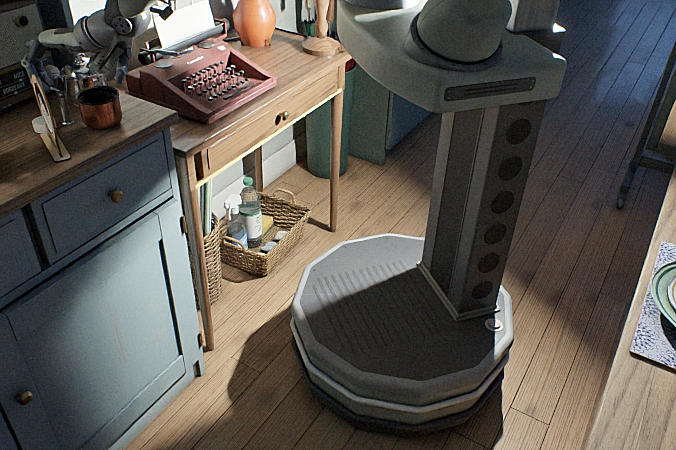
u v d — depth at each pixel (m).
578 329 2.041
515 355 1.940
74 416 1.384
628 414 0.879
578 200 2.666
